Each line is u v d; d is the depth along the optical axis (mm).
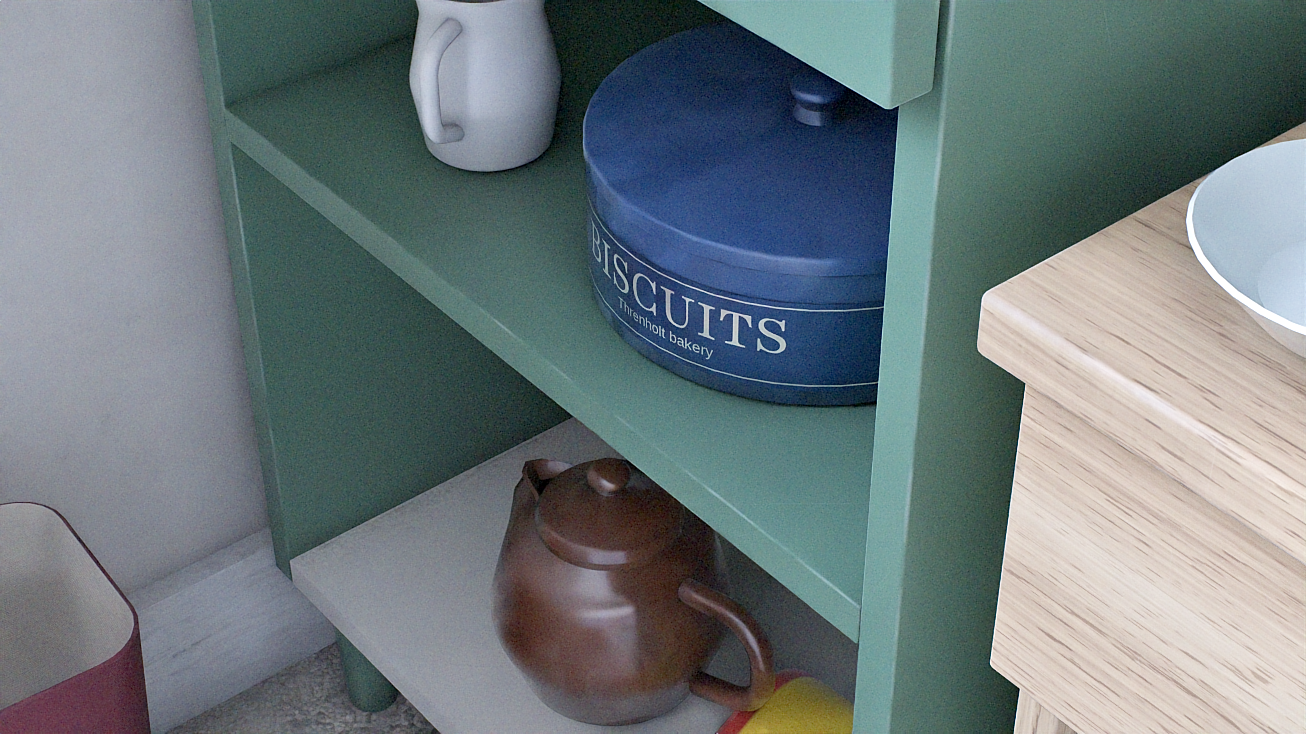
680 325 833
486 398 1227
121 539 1162
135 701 987
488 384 1223
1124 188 693
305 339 1116
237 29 996
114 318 1087
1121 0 642
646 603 1033
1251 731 613
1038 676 683
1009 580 675
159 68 1033
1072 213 681
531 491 1073
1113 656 649
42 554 1056
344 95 1020
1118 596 636
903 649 745
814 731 1049
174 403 1140
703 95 873
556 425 1277
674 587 1039
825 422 828
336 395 1150
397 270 934
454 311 906
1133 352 589
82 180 1035
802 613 1153
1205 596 606
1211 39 684
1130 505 615
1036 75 632
